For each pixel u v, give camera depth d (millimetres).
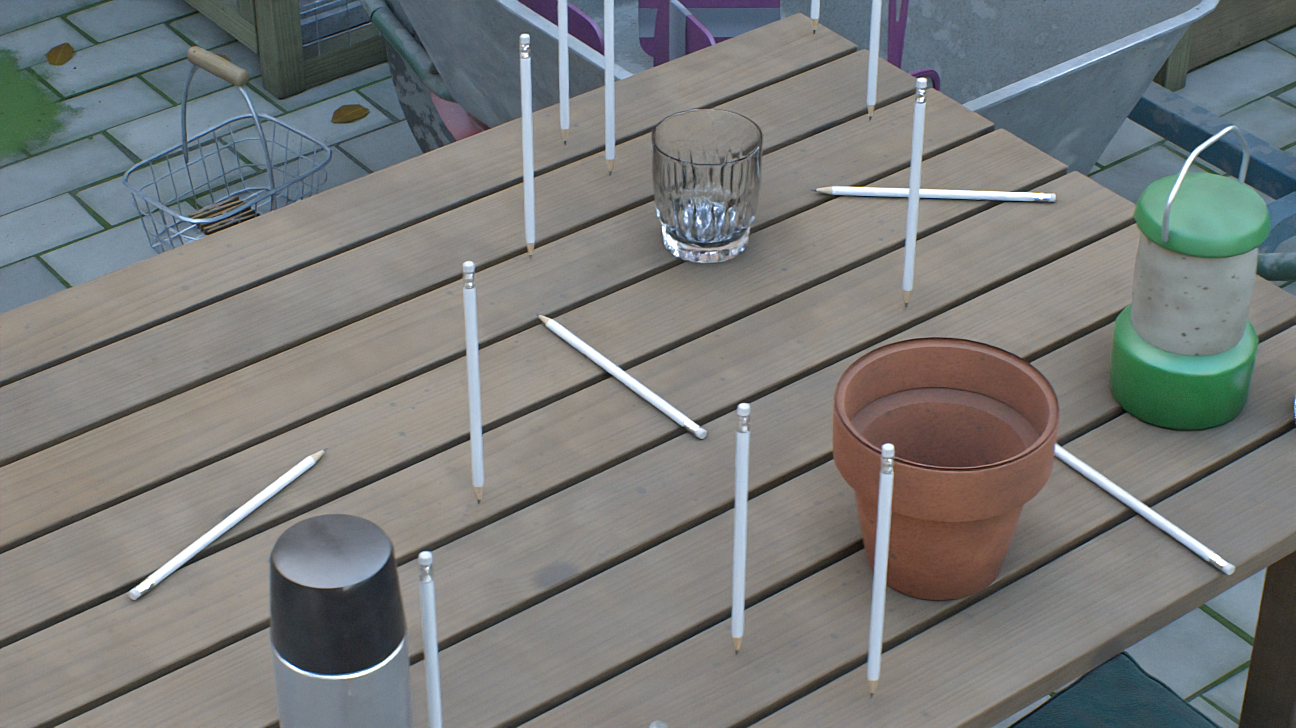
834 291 1977
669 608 1685
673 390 1876
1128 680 2001
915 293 1976
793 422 1845
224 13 3714
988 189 2095
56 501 1772
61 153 3564
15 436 1830
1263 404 1863
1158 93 3210
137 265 2005
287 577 1329
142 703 1611
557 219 2058
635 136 2169
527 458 1811
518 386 1879
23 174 3521
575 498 1776
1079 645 1657
